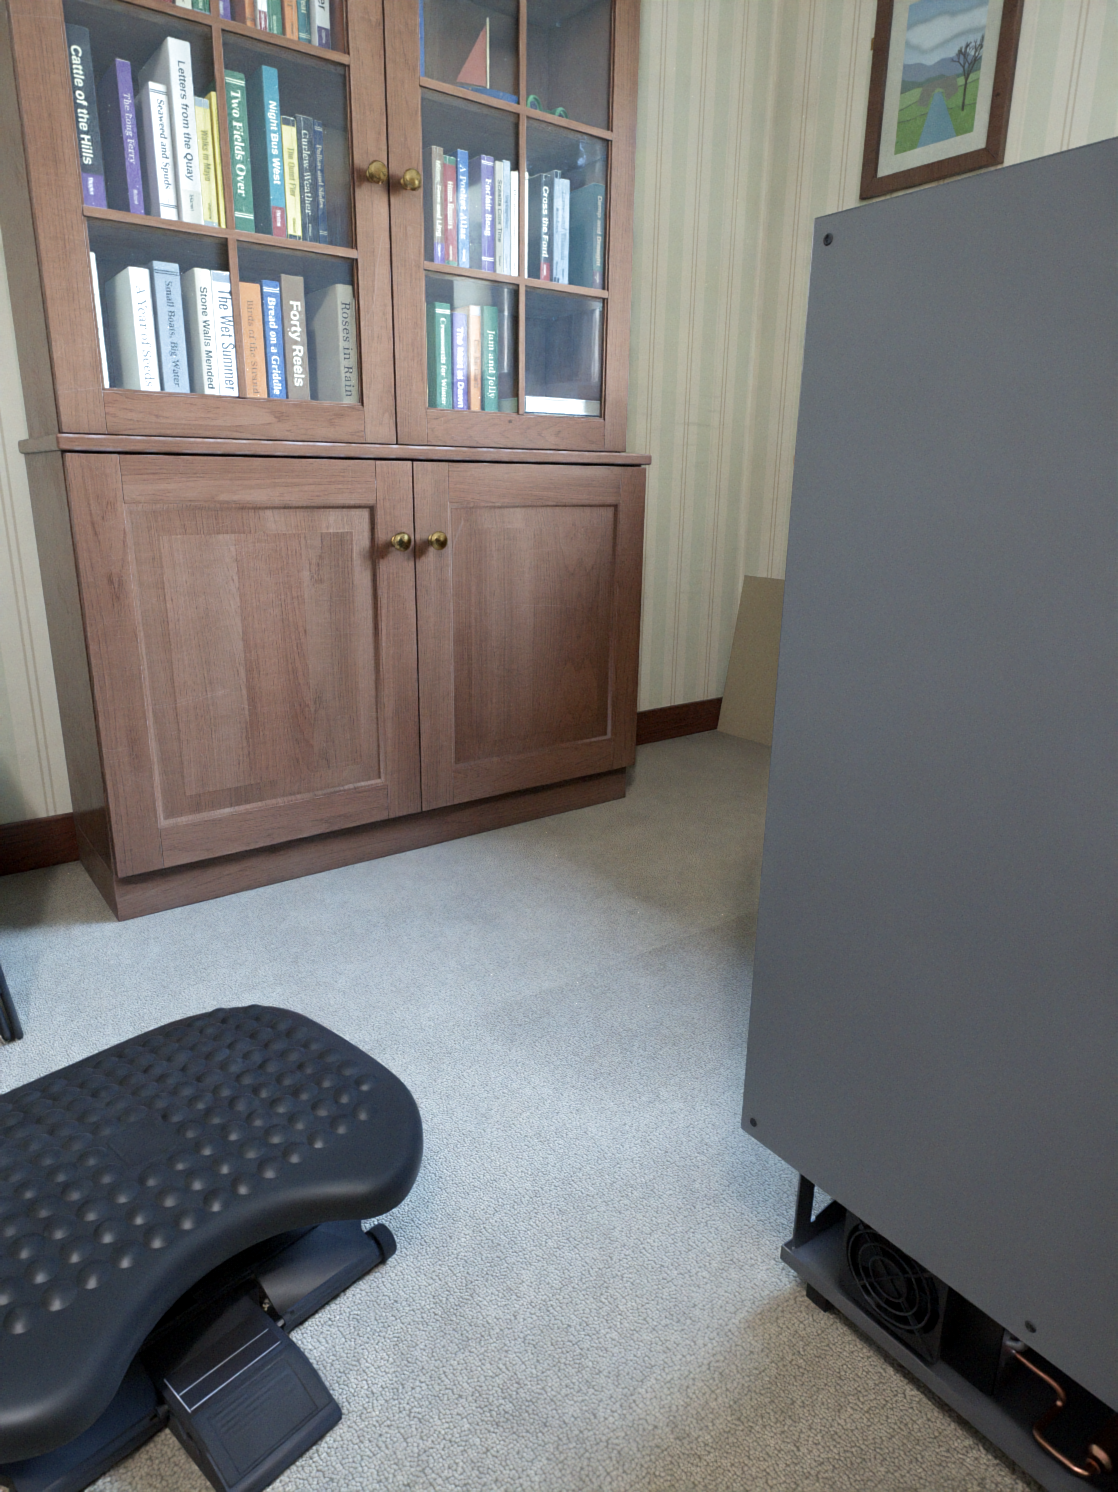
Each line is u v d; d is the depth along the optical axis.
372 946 1.458
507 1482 0.680
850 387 0.569
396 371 1.619
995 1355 0.698
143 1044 0.927
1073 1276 0.535
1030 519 0.492
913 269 0.525
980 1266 0.586
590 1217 0.926
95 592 1.365
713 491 2.551
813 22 2.235
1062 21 1.813
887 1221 0.642
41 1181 0.726
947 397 0.520
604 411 1.905
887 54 2.090
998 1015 0.550
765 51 2.316
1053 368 0.472
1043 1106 0.535
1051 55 1.837
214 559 1.456
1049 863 0.511
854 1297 0.773
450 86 1.562
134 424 1.395
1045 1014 0.526
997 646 0.517
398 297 1.591
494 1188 0.962
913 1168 0.617
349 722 1.659
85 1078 0.872
